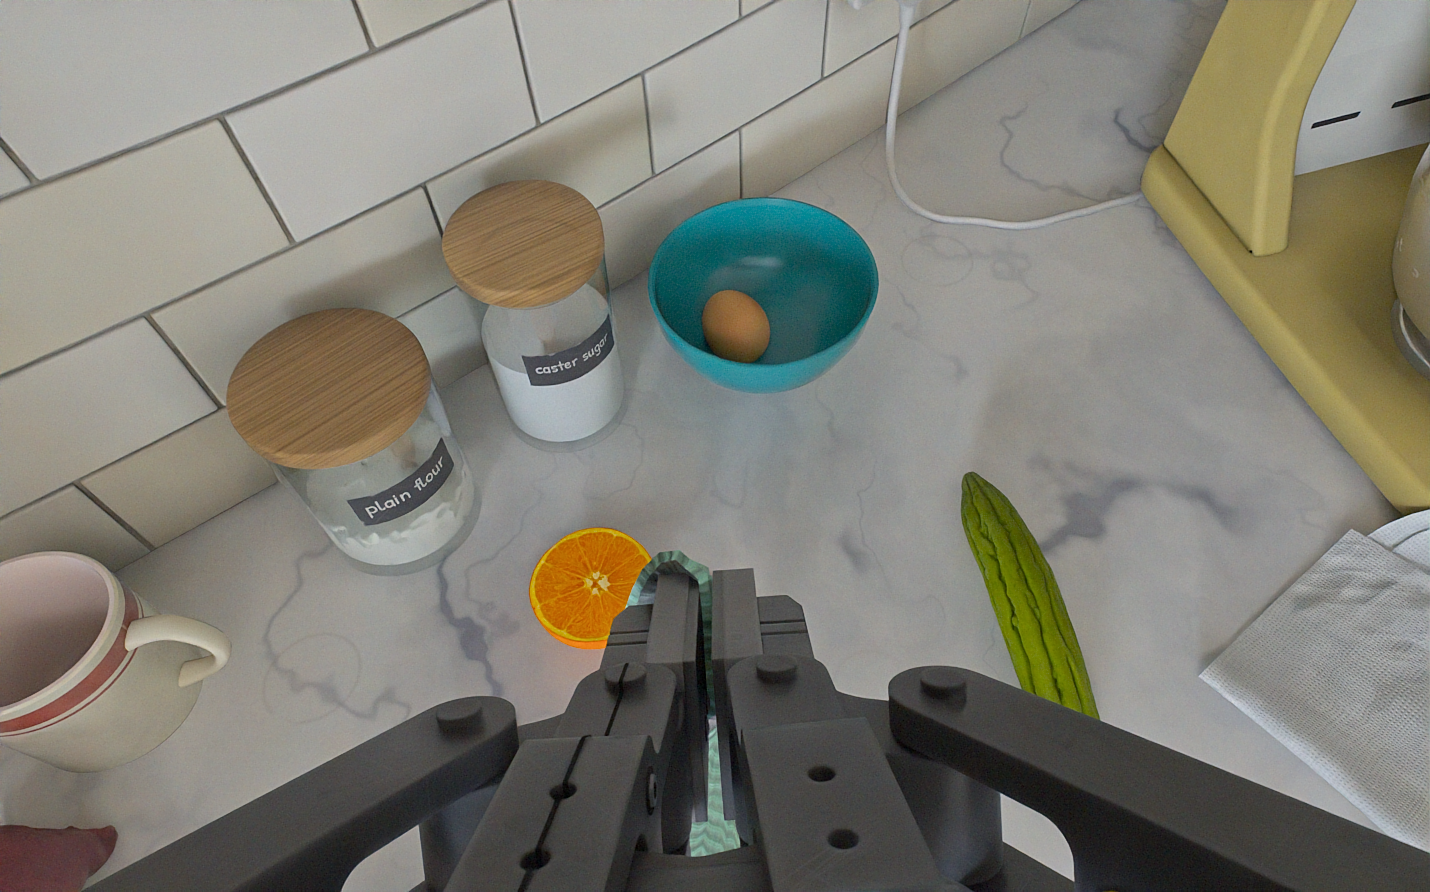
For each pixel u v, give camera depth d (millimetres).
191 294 504
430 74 504
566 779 86
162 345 511
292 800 97
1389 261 647
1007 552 539
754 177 726
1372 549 570
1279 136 627
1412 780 502
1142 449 617
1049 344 666
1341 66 629
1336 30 588
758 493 609
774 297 689
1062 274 701
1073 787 89
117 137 436
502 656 555
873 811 78
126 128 436
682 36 594
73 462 526
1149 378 647
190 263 491
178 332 511
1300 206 677
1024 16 822
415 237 562
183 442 558
